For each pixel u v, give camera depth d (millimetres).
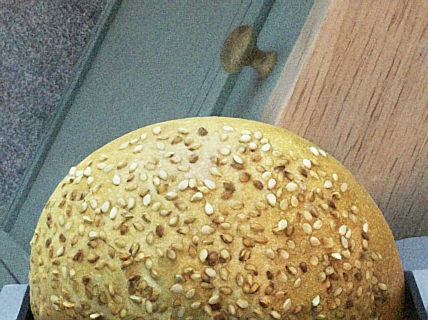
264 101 604
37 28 1261
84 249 180
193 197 175
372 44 524
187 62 785
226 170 178
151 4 984
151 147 183
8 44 1251
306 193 181
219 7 775
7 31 1250
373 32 524
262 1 666
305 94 514
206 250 174
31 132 1269
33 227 1006
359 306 185
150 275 176
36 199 1053
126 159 183
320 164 186
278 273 176
